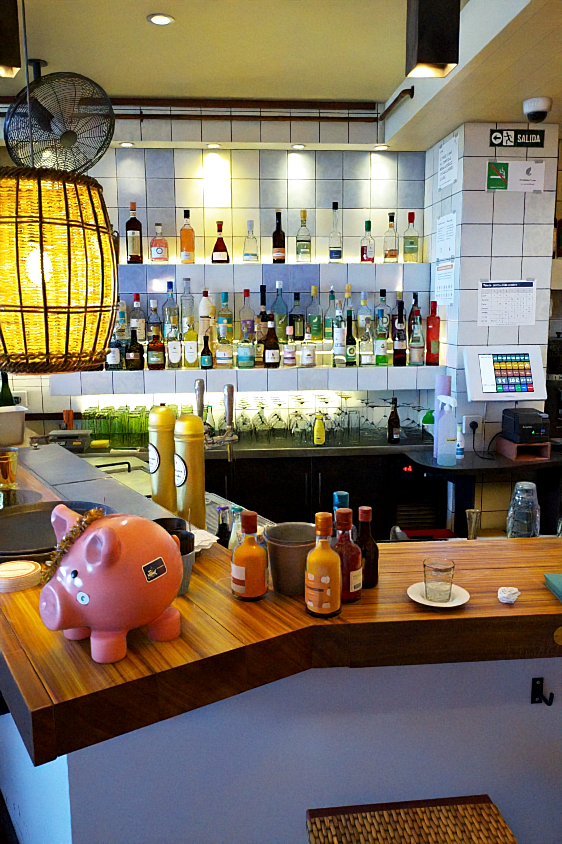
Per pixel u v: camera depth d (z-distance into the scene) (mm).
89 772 1357
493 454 3285
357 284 3645
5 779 2064
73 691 1041
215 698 1159
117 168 3593
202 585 1435
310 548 1358
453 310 3325
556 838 1474
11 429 2919
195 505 1963
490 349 3222
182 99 3408
